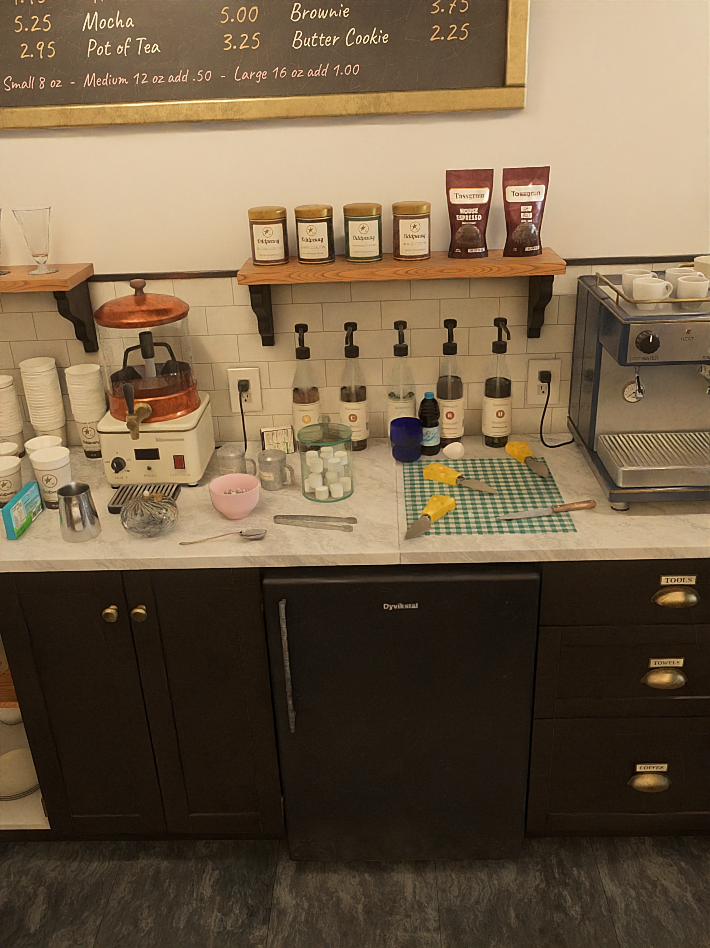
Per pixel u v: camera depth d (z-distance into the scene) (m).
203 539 1.827
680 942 1.931
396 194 2.072
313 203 2.086
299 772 1.995
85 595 1.855
